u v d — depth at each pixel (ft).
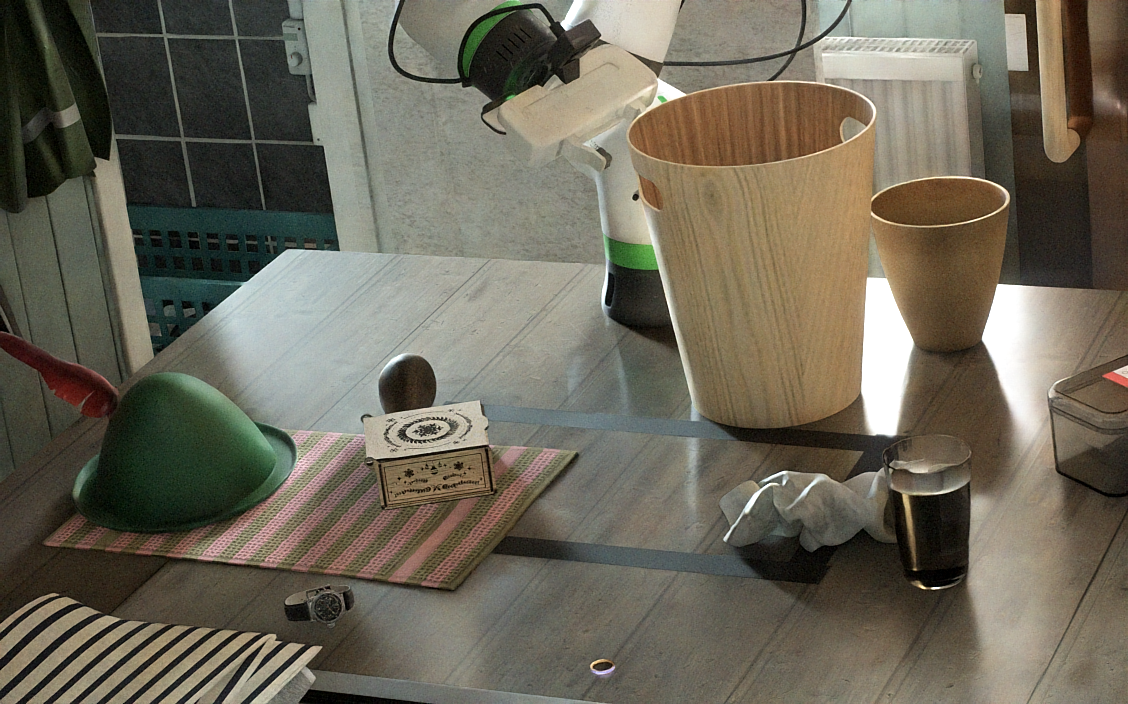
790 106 10.263
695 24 15.455
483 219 16.438
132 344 14.306
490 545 9.445
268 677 7.783
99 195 13.980
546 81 10.552
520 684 8.627
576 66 10.357
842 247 9.784
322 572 9.416
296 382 10.850
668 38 11.320
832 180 9.634
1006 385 10.111
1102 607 8.641
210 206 18.468
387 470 9.719
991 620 8.647
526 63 10.377
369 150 16.700
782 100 10.267
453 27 10.439
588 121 10.287
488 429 10.277
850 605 8.828
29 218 13.538
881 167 16.111
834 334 9.914
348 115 16.615
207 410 9.870
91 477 10.241
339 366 10.939
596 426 10.194
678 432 10.072
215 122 18.195
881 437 9.850
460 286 11.523
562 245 16.315
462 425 9.876
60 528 9.932
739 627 8.785
